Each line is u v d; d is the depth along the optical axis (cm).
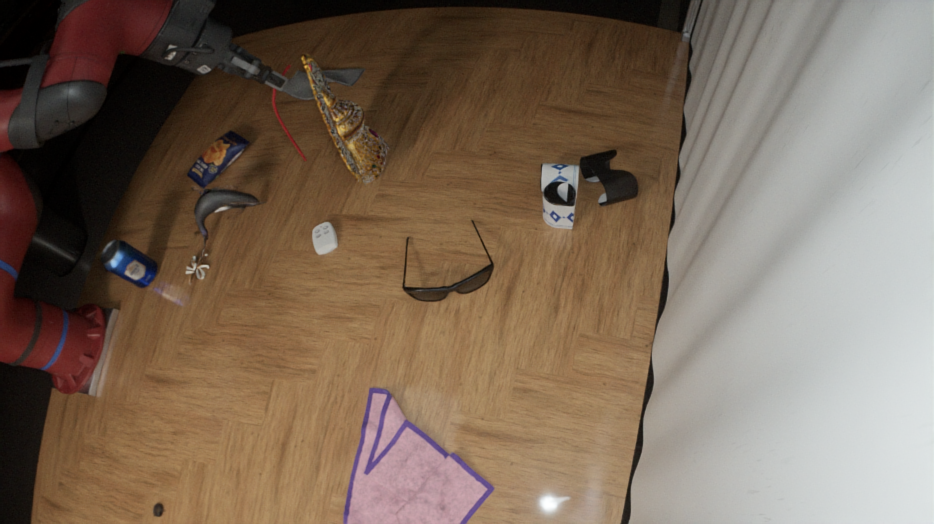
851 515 15.9
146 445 66.1
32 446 144.9
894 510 13.3
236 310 66.8
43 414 145.4
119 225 68.2
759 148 28.8
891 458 13.6
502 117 67.9
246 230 67.5
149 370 66.6
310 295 66.8
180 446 66.0
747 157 33.3
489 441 65.7
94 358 64.1
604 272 66.6
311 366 66.3
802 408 20.4
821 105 18.3
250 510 65.5
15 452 144.9
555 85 68.2
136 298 67.3
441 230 67.0
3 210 30.6
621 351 66.1
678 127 67.7
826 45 16.4
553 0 151.5
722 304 37.7
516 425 65.8
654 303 66.3
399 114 68.2
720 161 41.4
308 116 68.4
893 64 11.6
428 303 66.5
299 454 65.8
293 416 66.0
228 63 32.4
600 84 68.2
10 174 28.5
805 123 20.5
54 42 12.6
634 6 151.2
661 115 67.8
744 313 30.4
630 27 69.0
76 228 139.9
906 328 13.1
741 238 32.5
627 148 67.5
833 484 17.4
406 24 69.4
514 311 66.4
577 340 66.2
